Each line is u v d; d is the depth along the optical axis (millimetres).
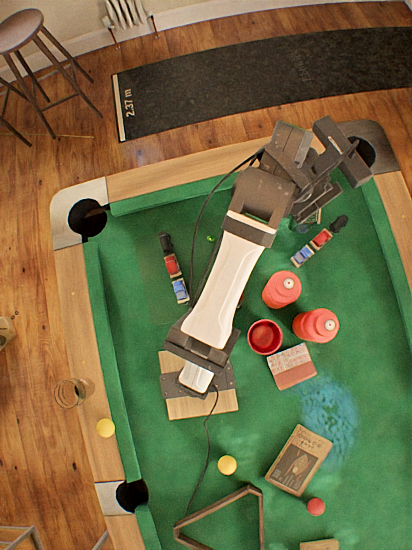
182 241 945
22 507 1556
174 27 2086
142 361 895
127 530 768
